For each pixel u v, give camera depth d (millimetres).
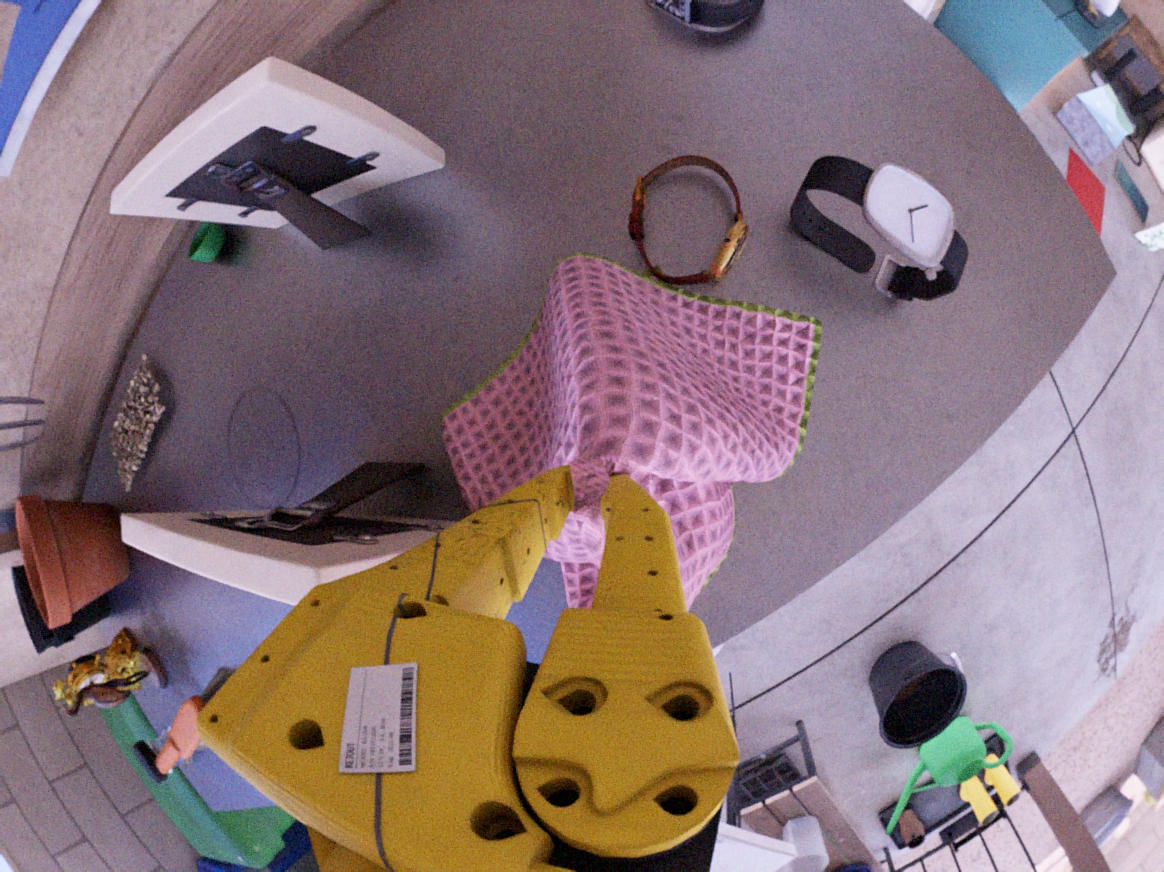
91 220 226
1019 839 548
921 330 189
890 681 860
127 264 300
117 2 97
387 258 257
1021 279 168
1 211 133
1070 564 798
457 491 254
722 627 224
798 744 1048
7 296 193
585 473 109
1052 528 822
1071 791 691
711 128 207
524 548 95
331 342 270
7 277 182
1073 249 151
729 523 206
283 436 286
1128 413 700
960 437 187
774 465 189
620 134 219
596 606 69
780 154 200
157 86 186
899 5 161
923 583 949
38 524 252
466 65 237
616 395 126
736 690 1086
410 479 262
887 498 200
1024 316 170
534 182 232
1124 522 715
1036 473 839
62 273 232
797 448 204
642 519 91
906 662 866
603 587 74
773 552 216
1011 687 857
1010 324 173
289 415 283
